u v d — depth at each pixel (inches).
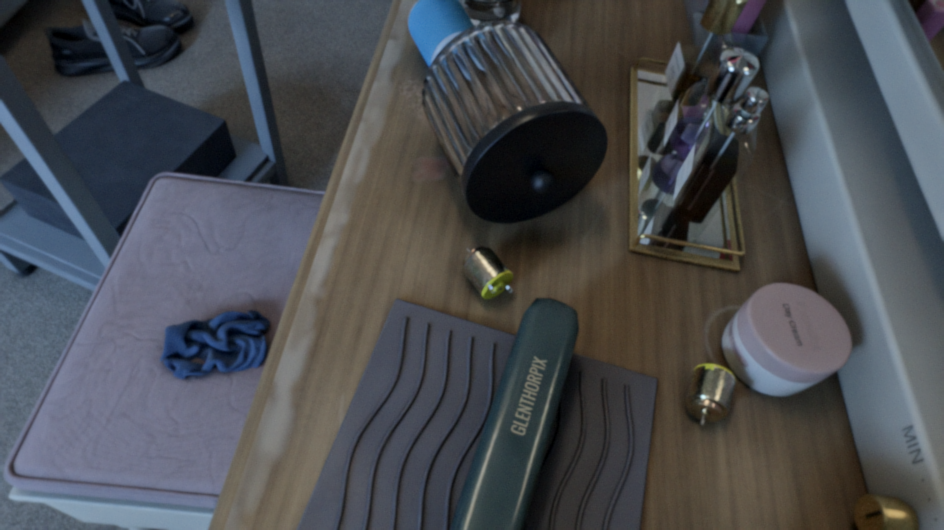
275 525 11.74
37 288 47.03
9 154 54.06
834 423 14.22
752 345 13.64
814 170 17.33
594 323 15.08
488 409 13.34
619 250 16.46
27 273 47.31
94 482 23.00
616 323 15.14
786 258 16.94
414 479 12.38
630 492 12.69
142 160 42.51
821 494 13.23
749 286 16.24
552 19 22.25
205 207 30.42
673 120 17.42
